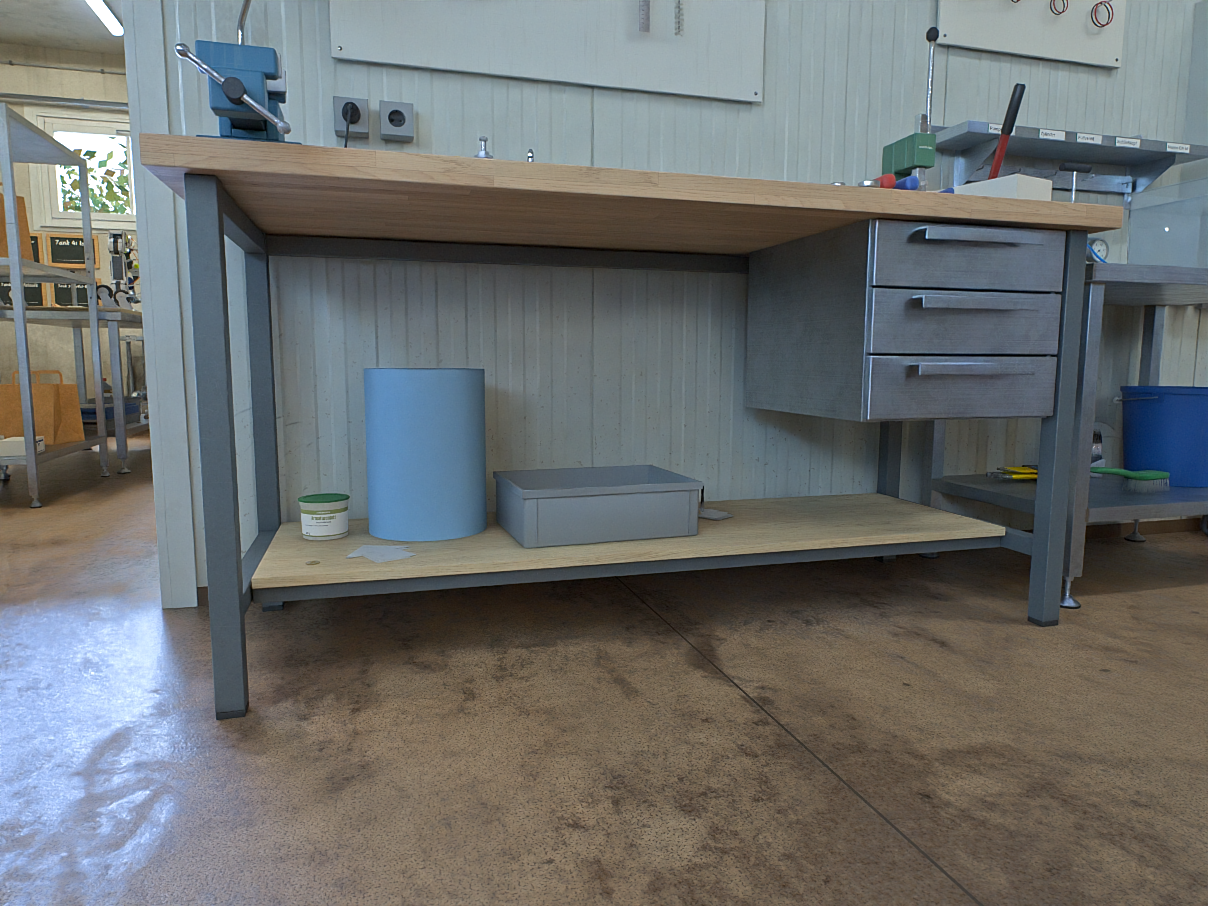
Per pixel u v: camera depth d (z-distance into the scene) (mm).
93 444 3717
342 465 1945
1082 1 2365
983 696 1399
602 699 1380
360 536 1728
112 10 5367
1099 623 1792
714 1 2049
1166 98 2525
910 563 2313
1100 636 1707
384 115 1831
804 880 903
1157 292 2064
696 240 1841
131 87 1724
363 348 1927
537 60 1941
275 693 1398
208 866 923
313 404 1909
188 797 1067
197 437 1848
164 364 1803
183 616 1811
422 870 917
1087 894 881
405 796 1072
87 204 3746
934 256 1576
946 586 2079
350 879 901
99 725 1274
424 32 1862
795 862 935
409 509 1677
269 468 1812
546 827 1003
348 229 1707
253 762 1160
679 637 1689
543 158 1995
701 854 949
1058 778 1126
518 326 2026
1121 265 1785
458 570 1501
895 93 2253
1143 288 1952
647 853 951
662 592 2014
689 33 2040
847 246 1623
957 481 2286
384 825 1005
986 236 1565
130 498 3314
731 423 2228
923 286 1578
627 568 1614
